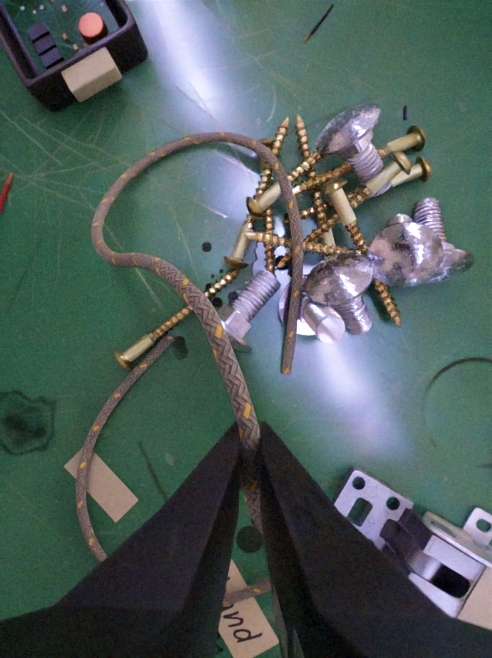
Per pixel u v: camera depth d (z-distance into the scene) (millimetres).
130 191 222
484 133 213
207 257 218
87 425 218
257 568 211
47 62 217
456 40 216
